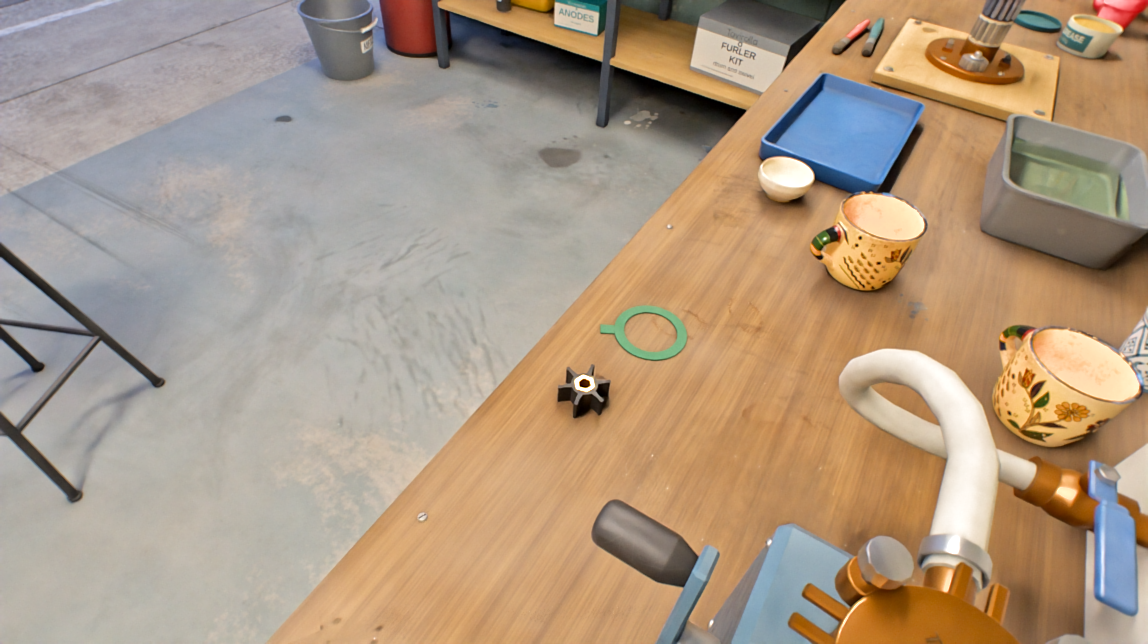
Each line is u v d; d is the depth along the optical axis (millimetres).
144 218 2051
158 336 1719
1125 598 345
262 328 1764
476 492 496
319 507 1414
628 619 438
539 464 517
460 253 2039
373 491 1450
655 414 560
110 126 2406
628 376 588
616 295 662
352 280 1920
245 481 1445
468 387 1672
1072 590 475
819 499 513
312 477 1463
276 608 1263
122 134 2374
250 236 2026
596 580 455
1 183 2125
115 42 2878
